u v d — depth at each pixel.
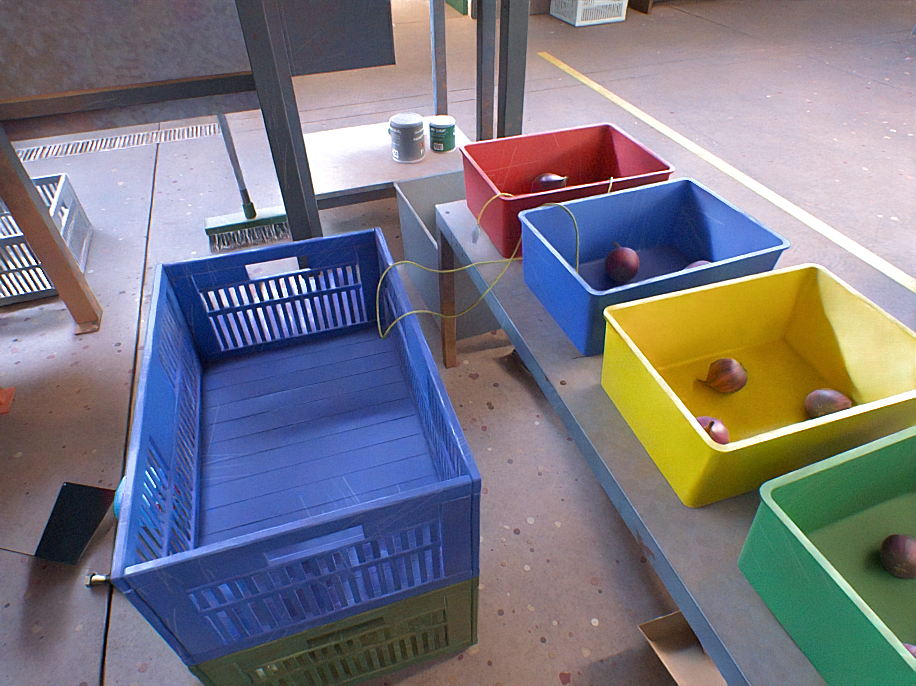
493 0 1.607
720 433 0.685
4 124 1.373
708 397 0.793
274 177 2.353
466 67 3.404
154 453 0.777
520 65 1.603
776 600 0.562
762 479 0.665
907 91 3.000
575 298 0.823
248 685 0.828
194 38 1.391
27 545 1.146
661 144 2.544
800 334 0.848
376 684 0.951
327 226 2.056
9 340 1.614
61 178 1.878
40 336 1.625
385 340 1.203
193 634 0.696
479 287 1.051
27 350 1.581
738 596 0.592
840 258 1.860
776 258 0.860
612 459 0.722
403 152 1.929
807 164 2.375
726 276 0.844
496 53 3.607
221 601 0.675
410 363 1.033
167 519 0.763
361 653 0.881
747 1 4.569
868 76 3.185
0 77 1.314
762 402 0.785
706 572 0.611
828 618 0.498
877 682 0.465
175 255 1.928
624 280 0.978
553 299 0.899
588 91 3.066
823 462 0.558
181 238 2.008
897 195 2.168
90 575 1.070
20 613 1.046
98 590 1.076
